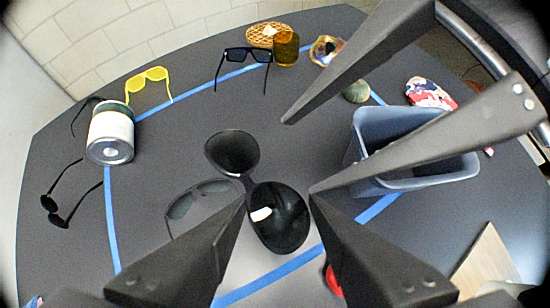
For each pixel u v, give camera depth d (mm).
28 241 297
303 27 650
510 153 349
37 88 628
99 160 351
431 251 273
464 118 62
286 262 291
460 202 309
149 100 498
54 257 285
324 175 362
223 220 101
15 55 475
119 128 348
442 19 75
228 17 1128
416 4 74
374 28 93
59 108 786
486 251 245
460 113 63
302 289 269
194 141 417
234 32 654
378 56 103
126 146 358
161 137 429
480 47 60
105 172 390
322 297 260
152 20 900
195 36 1125
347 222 93
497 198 298
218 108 461
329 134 407
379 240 70
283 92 476
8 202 353
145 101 498
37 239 302
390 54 104
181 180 372
